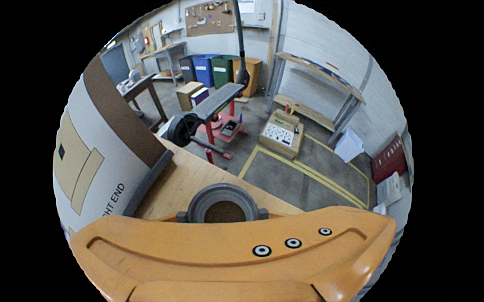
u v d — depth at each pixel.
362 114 0.944
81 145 0.064
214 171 0.178
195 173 0.176
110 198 0.109
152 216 0.146
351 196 1.003
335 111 1.258
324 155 1.237
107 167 0.104
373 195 0.979
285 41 0.834
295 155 1.221
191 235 0.056
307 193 1.040
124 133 0.116
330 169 1.155
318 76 1.023
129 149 0.126
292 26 0.567
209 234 0.058
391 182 0.643
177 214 0.106
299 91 1.384
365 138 1.147
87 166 0.077
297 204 1.001
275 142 1.139
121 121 0.108
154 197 0.159
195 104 1.294
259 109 1.542
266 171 1.137
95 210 0.088
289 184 1.081
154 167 0.152
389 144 0.686
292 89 1.421
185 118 0.633
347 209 0.062
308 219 0.065
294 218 0.070
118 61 1.367
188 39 1.241
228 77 1.498
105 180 0.103
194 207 0.113
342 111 1.060
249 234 0.058
